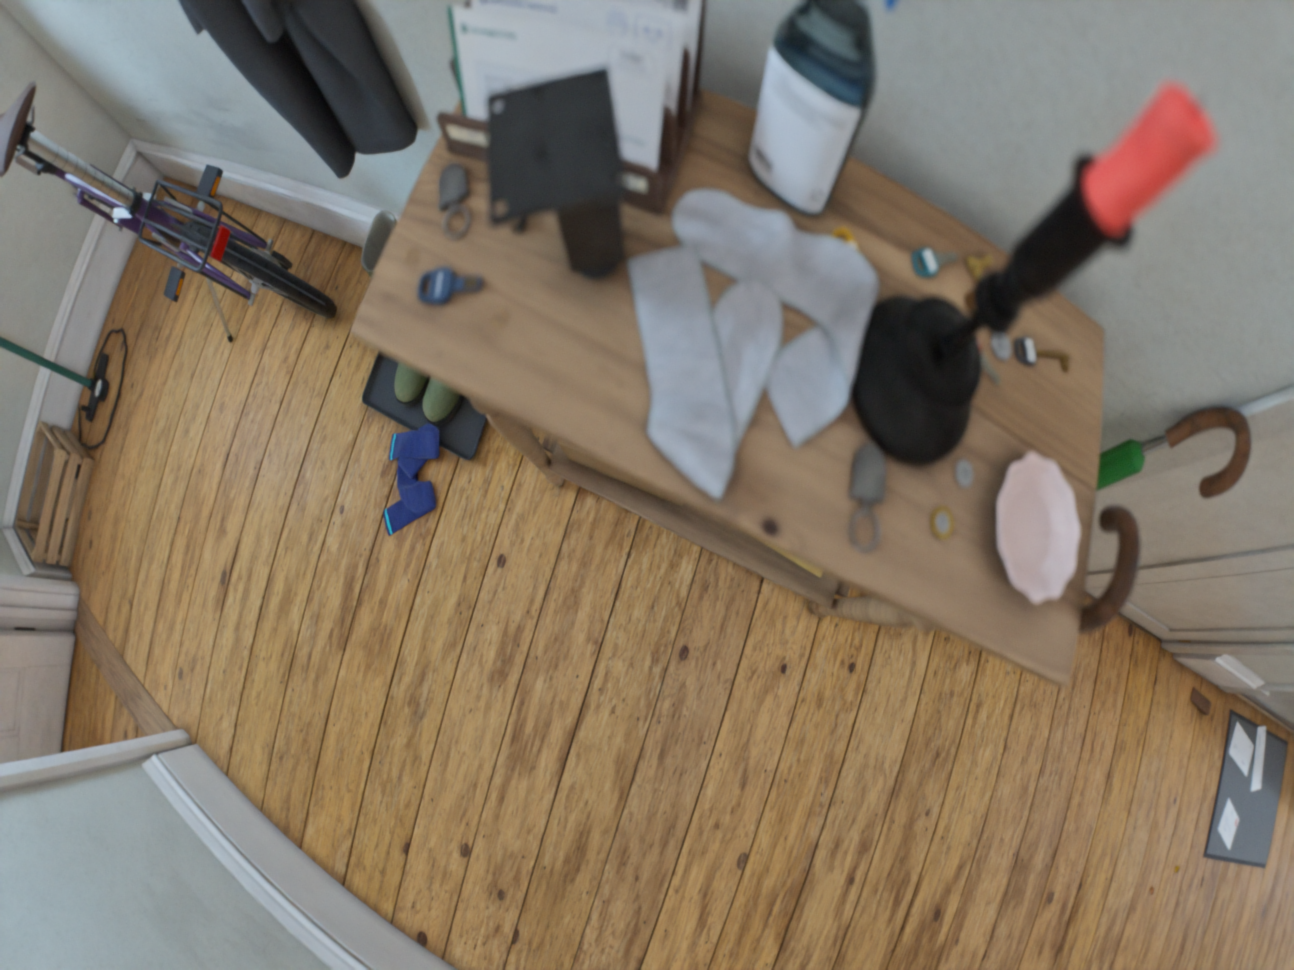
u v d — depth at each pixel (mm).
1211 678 1101
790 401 415
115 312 1299
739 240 437
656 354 419
